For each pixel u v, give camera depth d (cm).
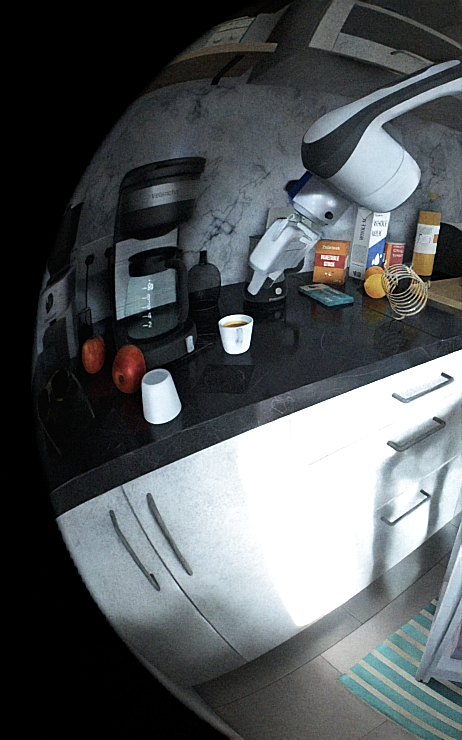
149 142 41.9
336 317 76.1
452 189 146.4
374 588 110.6
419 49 76.4
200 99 47.2
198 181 39.4
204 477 43.1
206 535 45.3
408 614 103.8
